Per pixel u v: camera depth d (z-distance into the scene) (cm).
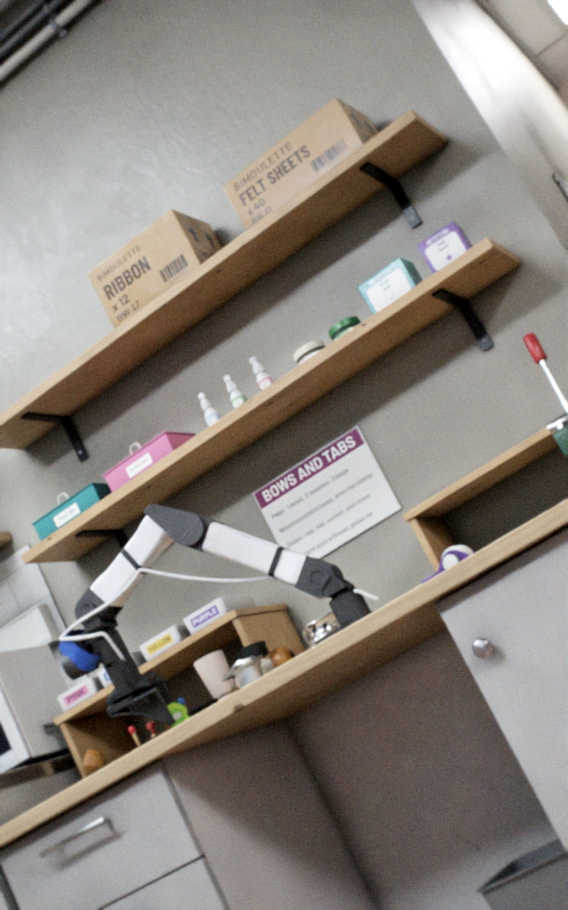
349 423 291.7
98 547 320.2
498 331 277.2
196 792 249.1
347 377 290.4
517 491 274.1
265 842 259.1
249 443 301.2
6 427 312.6
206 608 279.4
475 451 278.5
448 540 276.2
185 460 290.4
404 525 285.0
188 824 241.8
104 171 323.6
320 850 274.5
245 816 258.4
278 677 230.2
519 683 214.1
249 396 303.2
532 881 229.2
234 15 308.8
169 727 248.6
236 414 281.6
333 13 297.2
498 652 215.9
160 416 313.7
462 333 280.8
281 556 240.1
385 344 281.7
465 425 279.7
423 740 278.5
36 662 307.7
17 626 324.0
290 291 299.5
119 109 322.3
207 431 284.6
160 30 317.9
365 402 290.2
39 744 292.7
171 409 312.4
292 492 296.7
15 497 331.9
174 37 316.0
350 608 234.5
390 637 240.5
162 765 245.2
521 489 273.7
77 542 309.0
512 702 214.5
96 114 325.4
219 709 235.2
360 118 282.1
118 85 322.8
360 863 283.8
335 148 274.7
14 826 254.4
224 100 309.1
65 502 304.5
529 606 213.9
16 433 318.9
